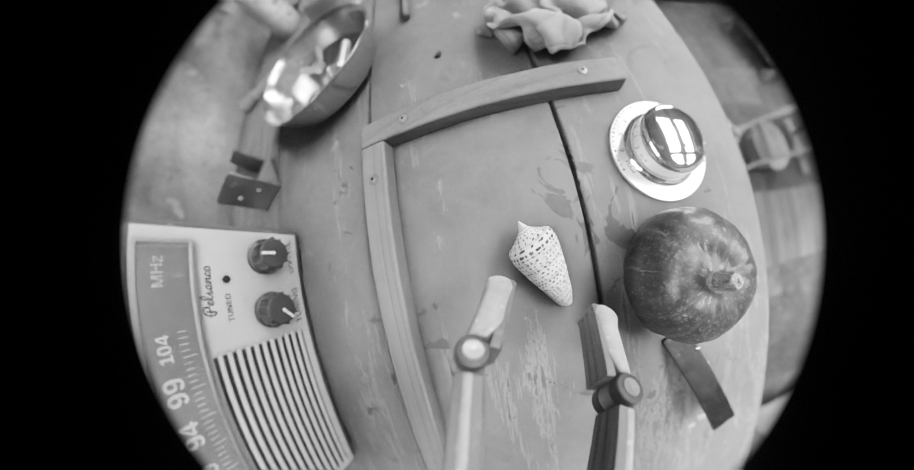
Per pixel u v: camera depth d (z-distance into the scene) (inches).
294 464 3.73
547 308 4.88
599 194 4.67
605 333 2.87
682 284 2.63
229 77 8.13
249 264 4.66
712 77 28.56
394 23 6.46
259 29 9.38
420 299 5.64
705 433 3.46
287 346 5.18
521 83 4.63
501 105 4.98
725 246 2.40
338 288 6.37
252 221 8.06
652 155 3.73
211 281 3.54
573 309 4.73
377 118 6.26
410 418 5.05
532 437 4.77
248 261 4.64
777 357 22.93
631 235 4.46
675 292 2.69
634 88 4.42
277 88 6.40
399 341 5.16
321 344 6.57
